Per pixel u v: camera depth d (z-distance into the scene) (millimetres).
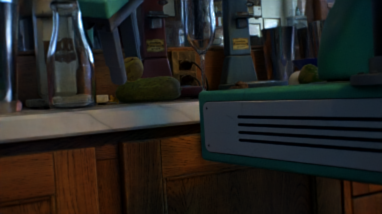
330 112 393
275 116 444
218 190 804
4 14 730
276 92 443
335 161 392
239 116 485
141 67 748
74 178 691
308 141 414
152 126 733
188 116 757
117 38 689
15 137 644
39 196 674
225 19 1240
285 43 1306
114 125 704
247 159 482
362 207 943
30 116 655
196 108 763
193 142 775
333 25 541
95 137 732
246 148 480
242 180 825
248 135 476
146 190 739
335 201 905
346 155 383
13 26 749
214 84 1352
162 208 751
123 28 739
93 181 703
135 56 763
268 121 452
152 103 836
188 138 771
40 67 1023
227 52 1238
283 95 436
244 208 826
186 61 1247
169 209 765
